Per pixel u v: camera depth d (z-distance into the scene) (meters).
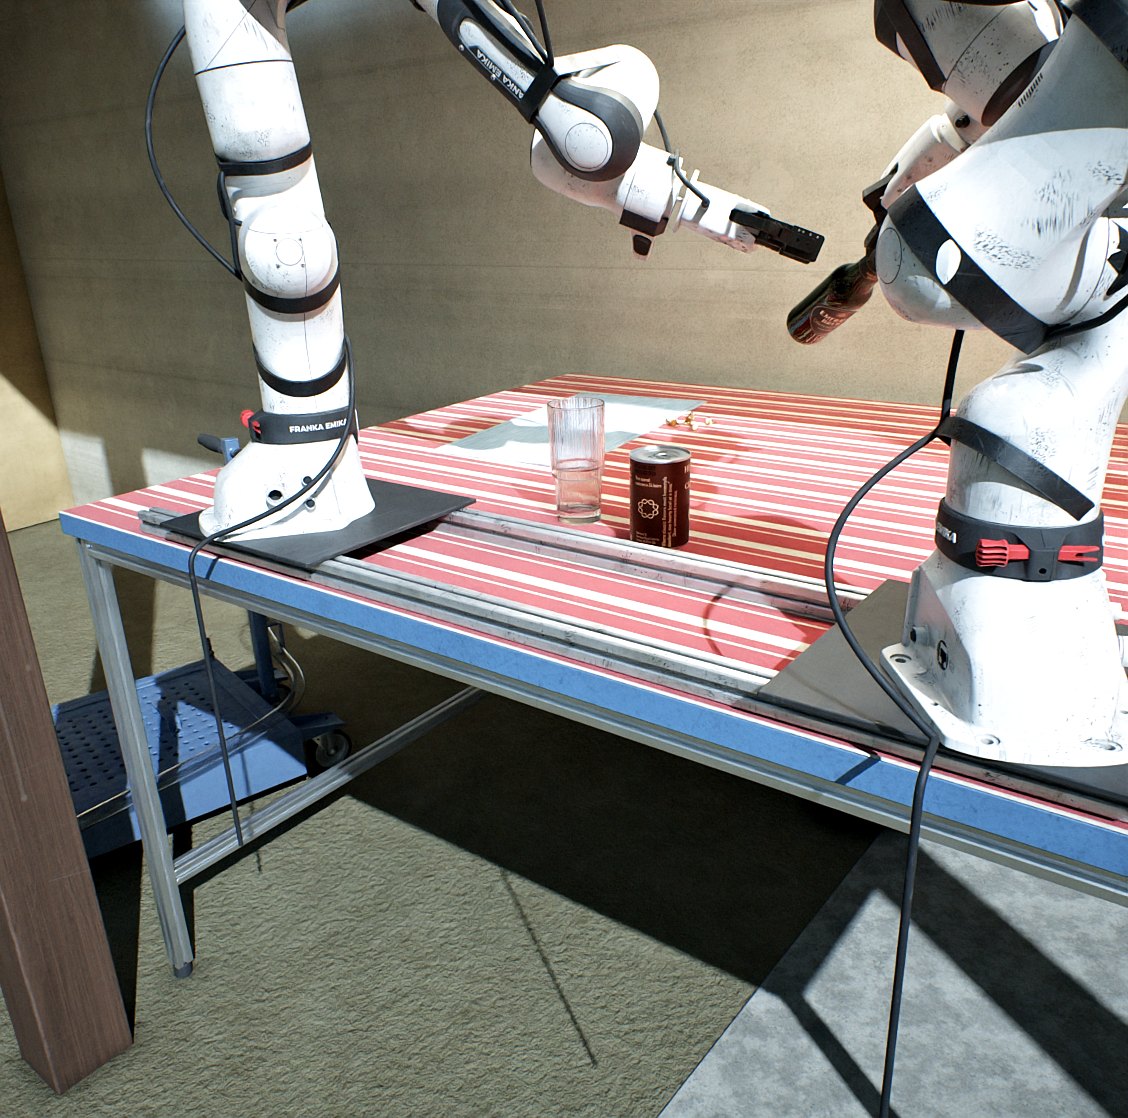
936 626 0.784
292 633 3.217
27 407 4.308
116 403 4.038
